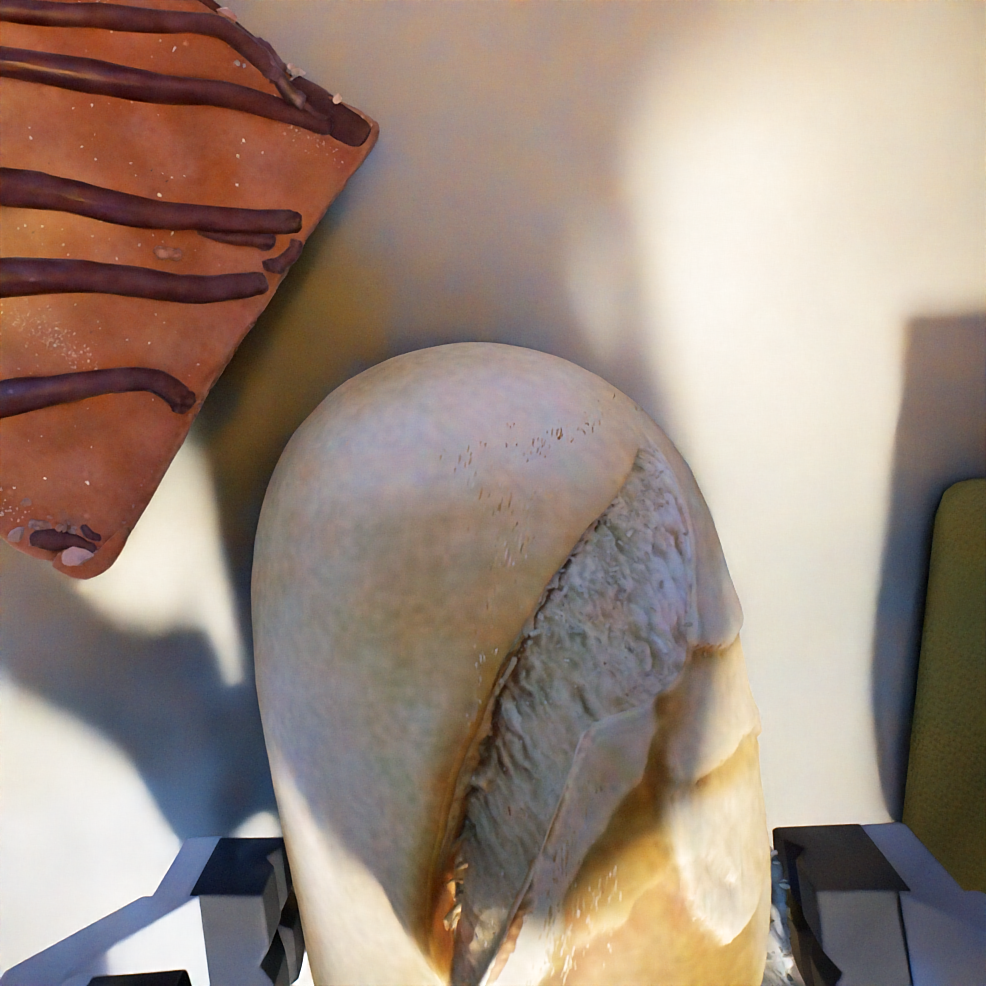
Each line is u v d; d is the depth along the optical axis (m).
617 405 0.108
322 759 0.103
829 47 0.143
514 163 0.139
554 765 0.095
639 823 0.096
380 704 0.098
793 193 0.144
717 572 0.105
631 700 0.097
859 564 0.150
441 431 0.103
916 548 0.151
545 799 0.095
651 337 0.143
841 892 0.102
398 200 0.137
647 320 0.143
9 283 0.102
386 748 0.097
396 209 0.137
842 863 0.107
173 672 0.138
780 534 0.148
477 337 0.140
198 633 0.138
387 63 0.135
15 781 0.136
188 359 0.107
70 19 0.102
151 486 0.108
